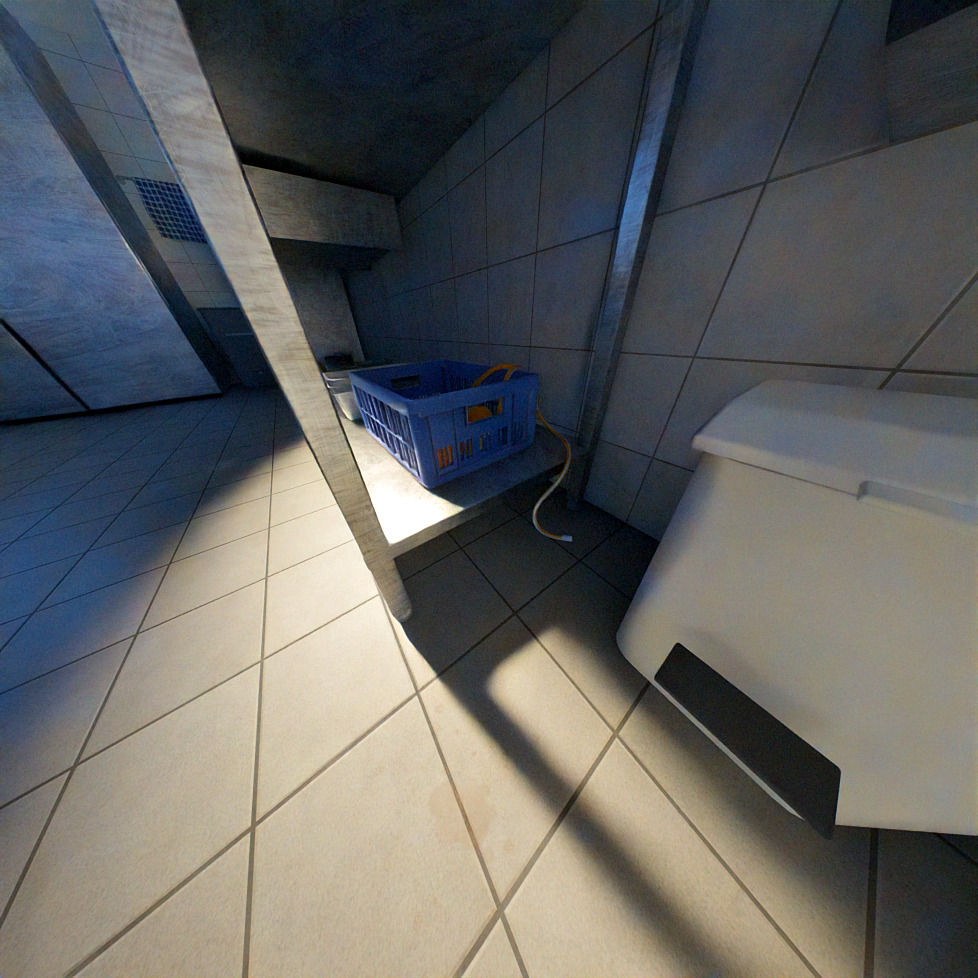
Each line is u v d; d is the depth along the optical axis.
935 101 0.193
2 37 1.172
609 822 0.264
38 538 0.682
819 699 0.201
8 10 1.420
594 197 0.451
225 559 0.593
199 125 0.136
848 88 0.249
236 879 0.245
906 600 0.147
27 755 0.325
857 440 0.154
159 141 0.132
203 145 0.139
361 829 0.267
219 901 0.236
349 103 0.517
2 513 0.789
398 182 0.812
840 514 0.155
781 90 0.277
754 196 0.315
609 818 0.266
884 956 0.205
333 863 0.250
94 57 1.595
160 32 0.120
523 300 0.654
